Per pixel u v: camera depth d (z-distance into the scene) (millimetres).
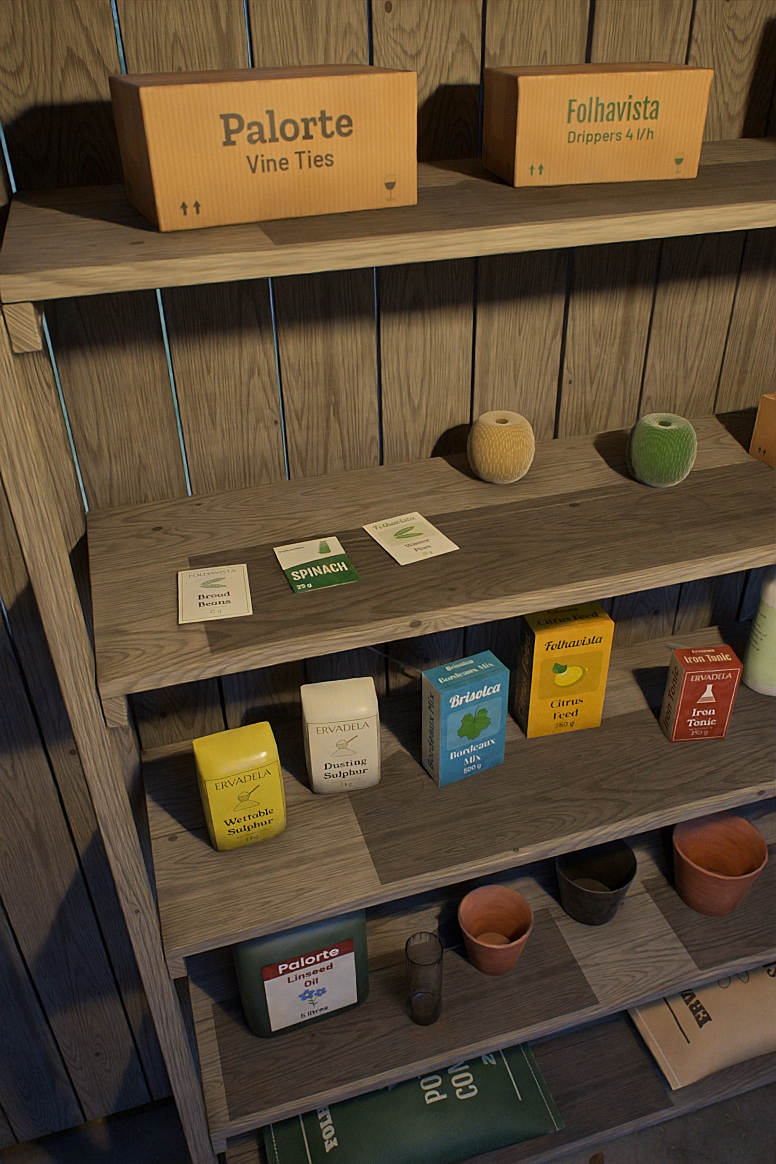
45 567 724
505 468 1073
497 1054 1634
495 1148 1550
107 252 654
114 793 865
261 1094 1265
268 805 1097
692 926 1475
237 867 1098
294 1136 1541
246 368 1068
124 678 803
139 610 891
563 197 789
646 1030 1701
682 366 1248
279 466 1146
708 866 1566
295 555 965
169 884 1079
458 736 1166
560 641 1192
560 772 1219
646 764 1228
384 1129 1518
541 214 731
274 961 1231
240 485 1144
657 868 1574
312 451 1152
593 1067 1697
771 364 1293
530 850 1109
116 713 820
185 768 1242
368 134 725
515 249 704
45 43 852
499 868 1104
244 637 849
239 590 910
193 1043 1590
